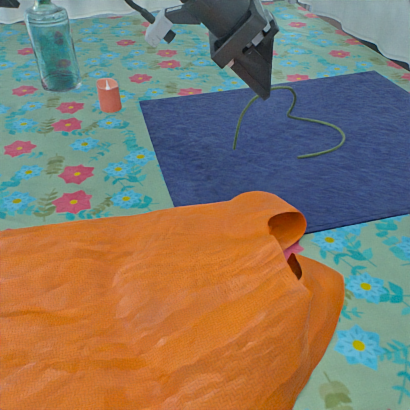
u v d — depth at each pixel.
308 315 0.368
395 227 0.541
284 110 0.782
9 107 0.813
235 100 0.817
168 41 0.552
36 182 0.628
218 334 0.372
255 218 0.510
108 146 0.702
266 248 0.437
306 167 0.640
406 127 0.725
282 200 0.547
